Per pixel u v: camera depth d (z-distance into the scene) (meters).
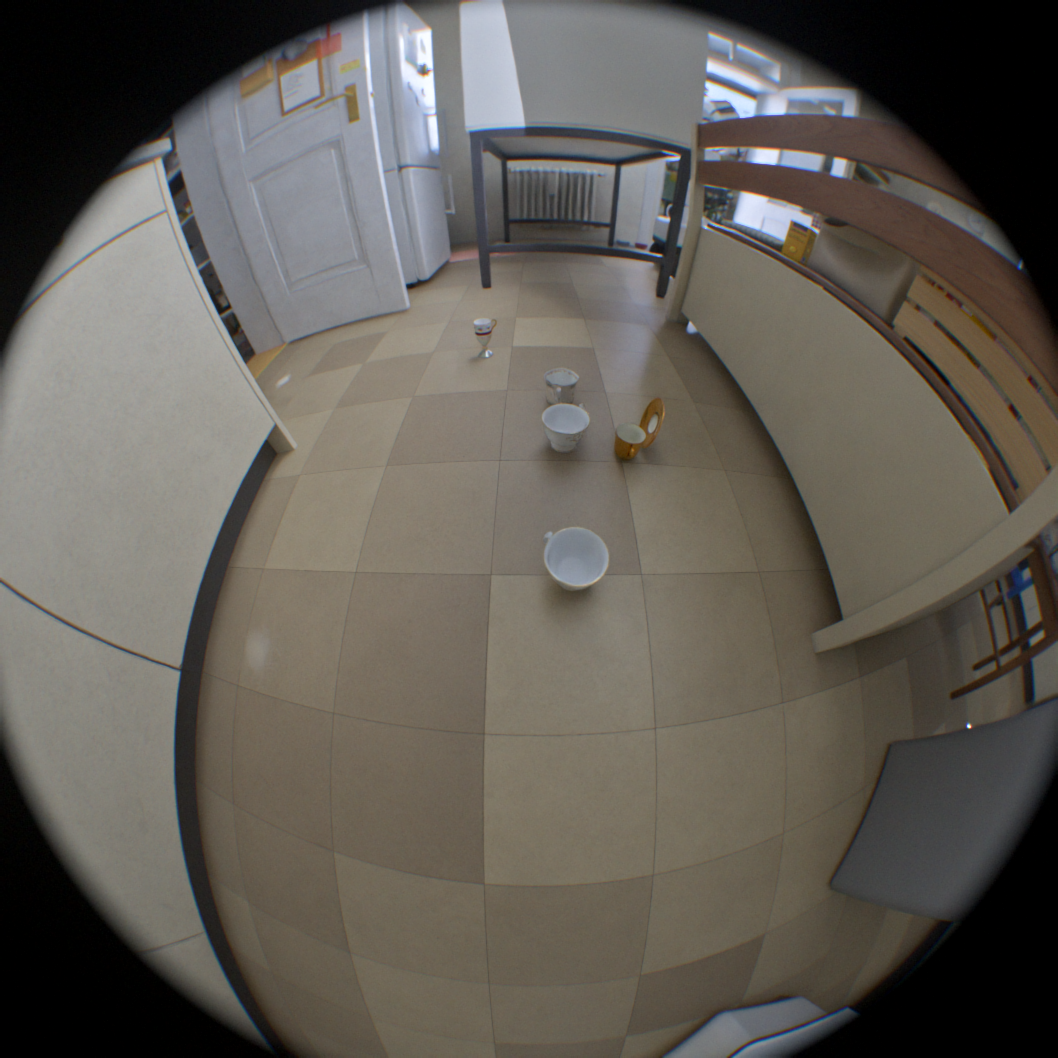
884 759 0.311
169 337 0.224
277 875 0.247
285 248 0.644
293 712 0.406
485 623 0.489
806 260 0.397
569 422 0.649
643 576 0.524
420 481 0.619
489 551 0.546
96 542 0.162
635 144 0.499
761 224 1.346
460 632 0.482
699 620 0.486
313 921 0.209
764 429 0.719
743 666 0.446
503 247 0.986
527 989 0.178
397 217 0.865
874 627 0.308
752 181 0.289
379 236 0.737
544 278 1.246
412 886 0.286
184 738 0.314
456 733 0.412
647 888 0.285
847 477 0.398
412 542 0.555
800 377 0.475
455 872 0.306
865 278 0.243
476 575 0.526
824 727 0.377
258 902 0.195
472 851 0.326
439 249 1.246
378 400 0.758
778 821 0.310
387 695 0.433
